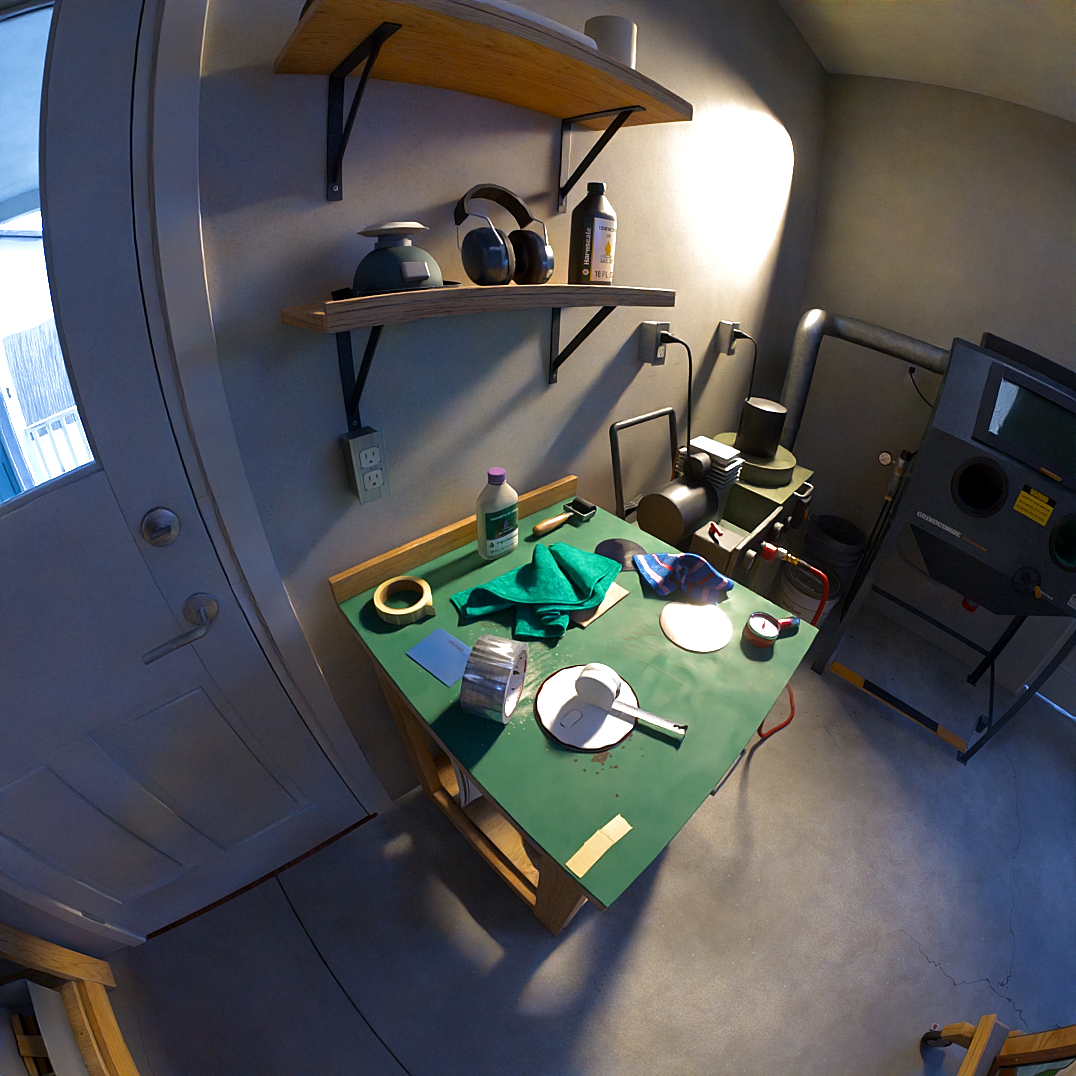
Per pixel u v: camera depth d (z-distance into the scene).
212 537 0.558
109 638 0.470
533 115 0.569
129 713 0.532
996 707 1.417
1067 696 1.270
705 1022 0.674
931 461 1.107
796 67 0.934
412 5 0.225
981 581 1.160
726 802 1.245
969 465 1.004
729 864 1.066
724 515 1.398
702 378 1.376
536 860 0.970
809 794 1.238
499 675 0.523
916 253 1.269
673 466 1.285
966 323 1.236
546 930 0.919
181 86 0.230
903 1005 0.564
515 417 0.898
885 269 1.406
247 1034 0.514
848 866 0.997
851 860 1.012
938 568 1.323
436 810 1.205
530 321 0.807
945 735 1.267
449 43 0.314
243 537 0.585
